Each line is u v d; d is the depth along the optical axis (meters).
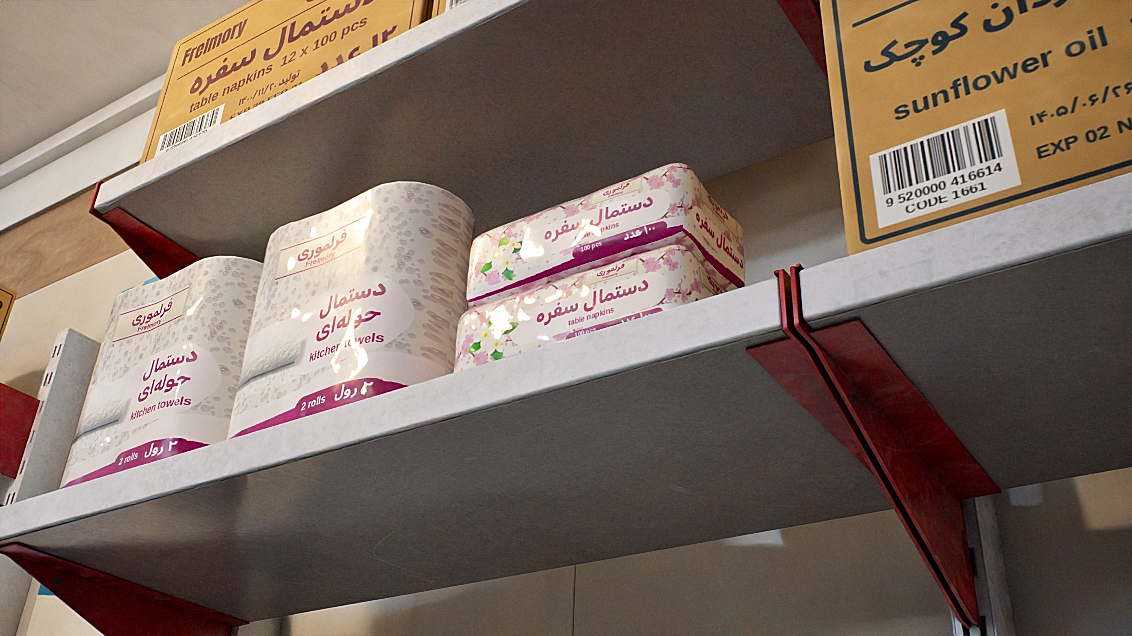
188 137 1.222
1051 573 0.841
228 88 1.221
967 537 0.828
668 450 0.791
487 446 0.798
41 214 2.189
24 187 2.269
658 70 1.005
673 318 0.688
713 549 1.012
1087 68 0.619
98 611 1.106
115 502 0.939
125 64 2.048
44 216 2.178
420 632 1.161
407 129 1.089
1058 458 0.776
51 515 0.986
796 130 1.067
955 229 0.605
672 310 0.691
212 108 1.221
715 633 0.973
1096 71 0.615
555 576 1.097
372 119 1.078
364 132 1.095
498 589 1.129
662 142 1.090
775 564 0.971
